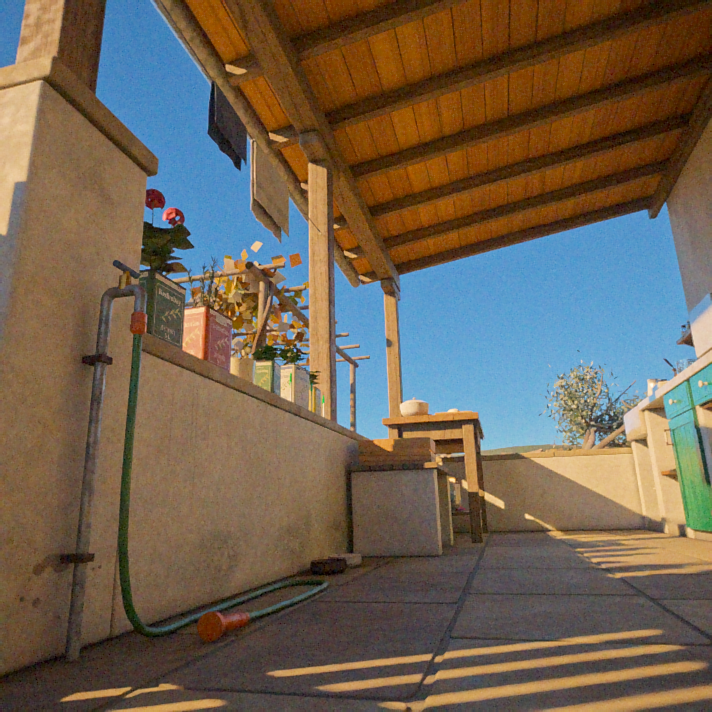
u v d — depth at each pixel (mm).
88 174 1093
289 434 2017
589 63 3356
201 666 844
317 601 1411
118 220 1170
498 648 899
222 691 737
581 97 3602
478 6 2843
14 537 851
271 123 3389
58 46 1167
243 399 1674
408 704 669
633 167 4557
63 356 983
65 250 1012
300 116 3016
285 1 2638
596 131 4011
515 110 3649
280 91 2831
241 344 7543
